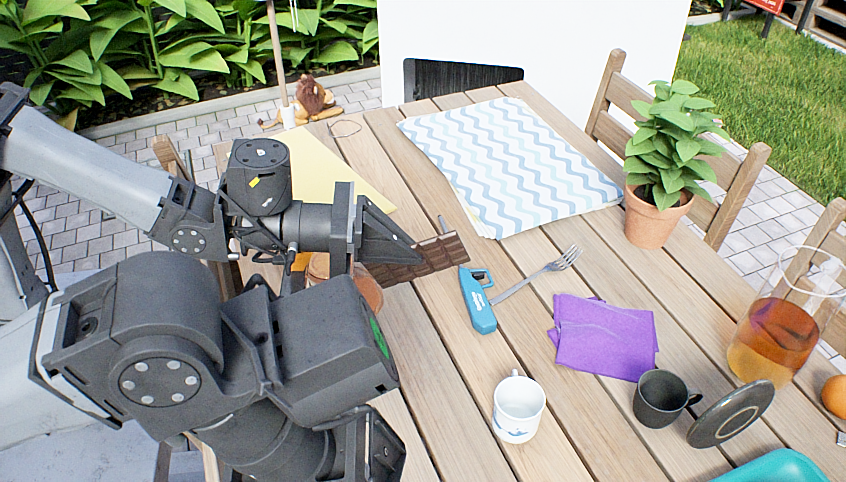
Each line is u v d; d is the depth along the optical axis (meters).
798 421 0.762
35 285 0.710
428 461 0.743
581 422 0.779
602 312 0.903
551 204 1.109
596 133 1.437
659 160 0.916
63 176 0.571
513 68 2.469
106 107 2.978
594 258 1.017
